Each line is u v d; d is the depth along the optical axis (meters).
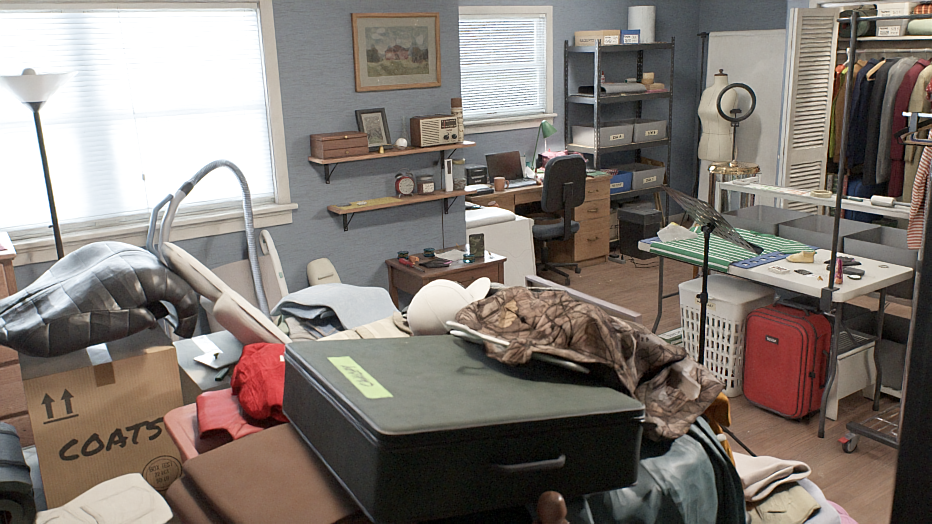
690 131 7.862
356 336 2.319
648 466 1.691
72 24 3.252
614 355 1.818
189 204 3.663
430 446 1.312
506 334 1.882
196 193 3.672
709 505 1.788
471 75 6.339
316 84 3.866
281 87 3.772
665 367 1.971
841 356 3.790
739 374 4.094
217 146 3.678
